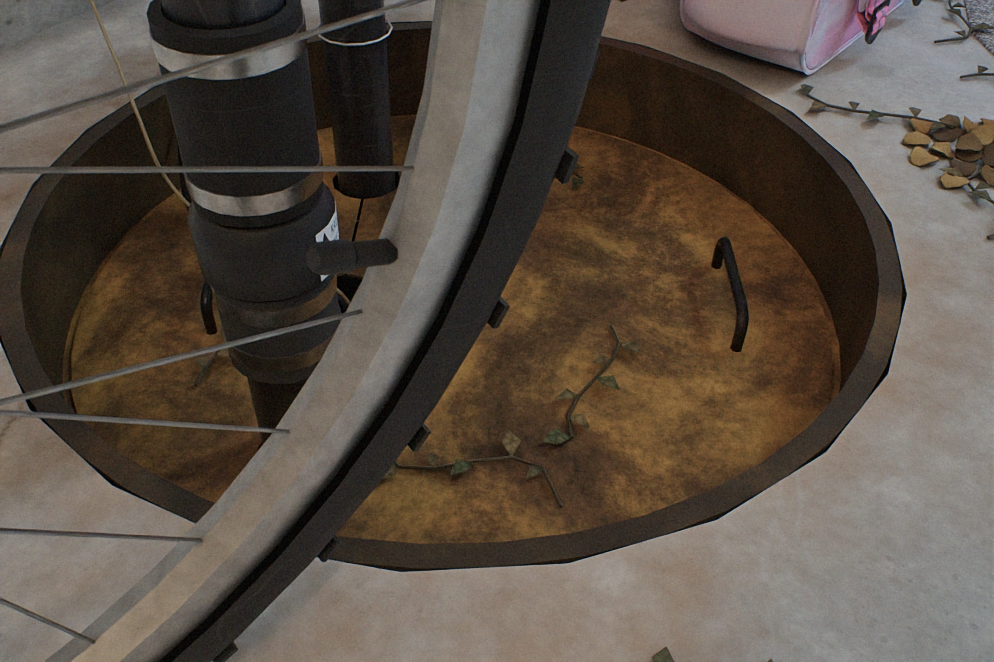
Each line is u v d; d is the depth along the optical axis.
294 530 0.419
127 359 0.747
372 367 0.340
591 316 0.791
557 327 0.781
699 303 0.806
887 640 0.466
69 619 0.470
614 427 0.699
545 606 0.478
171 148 0.900
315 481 0.368
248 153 0.468
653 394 0.725
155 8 0.447
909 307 0.655
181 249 0.853
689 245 0.866
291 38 0.227
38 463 0.543
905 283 0.674
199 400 0.715
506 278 0.339
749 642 0.465
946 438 0.565
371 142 0.882
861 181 0.772
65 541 0.504
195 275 0.826
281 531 0.376
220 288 0.532
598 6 0.268
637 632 0.468
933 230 0.722
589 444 0.687
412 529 0.630
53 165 0.777
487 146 0.294
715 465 0.673
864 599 0.483
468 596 0.482
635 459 0.677
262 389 0.601
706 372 0.743
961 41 0.967
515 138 0.338
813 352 0.762
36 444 0.554
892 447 0.560
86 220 0.809
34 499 0.524
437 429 0.696
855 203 0.752
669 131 0.967
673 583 0.489
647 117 0.976
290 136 0.475
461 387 0.728
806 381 0.737
